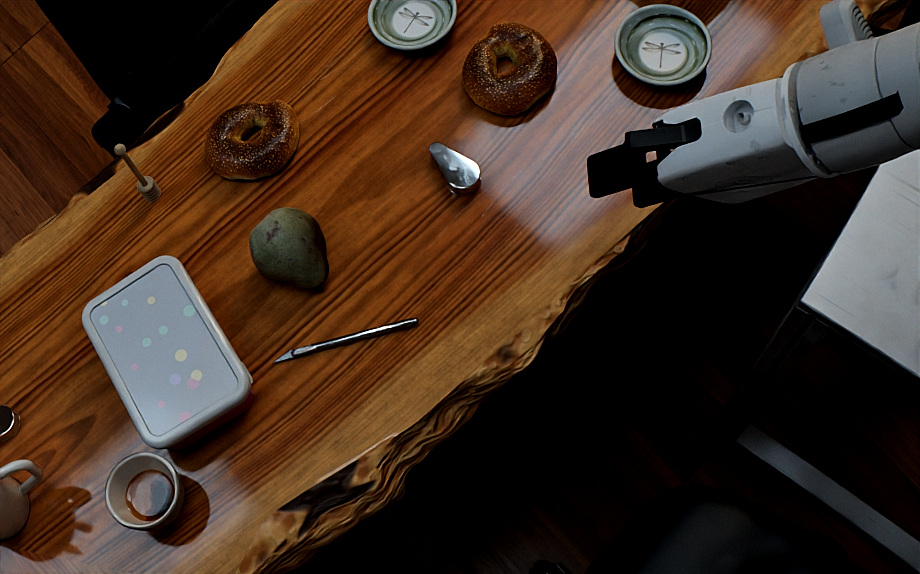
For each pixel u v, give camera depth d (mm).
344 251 972
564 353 1529
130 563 969
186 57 1258
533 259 880
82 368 1066
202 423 923
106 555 983
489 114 944
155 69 1265
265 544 917
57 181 2115
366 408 911
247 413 965
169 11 1206
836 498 1156
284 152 1016
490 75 927
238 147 1033
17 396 1091
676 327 1453
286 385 955
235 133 1049
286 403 950
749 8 845
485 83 927
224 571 923
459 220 926
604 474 1440
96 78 1325
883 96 448
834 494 1159
